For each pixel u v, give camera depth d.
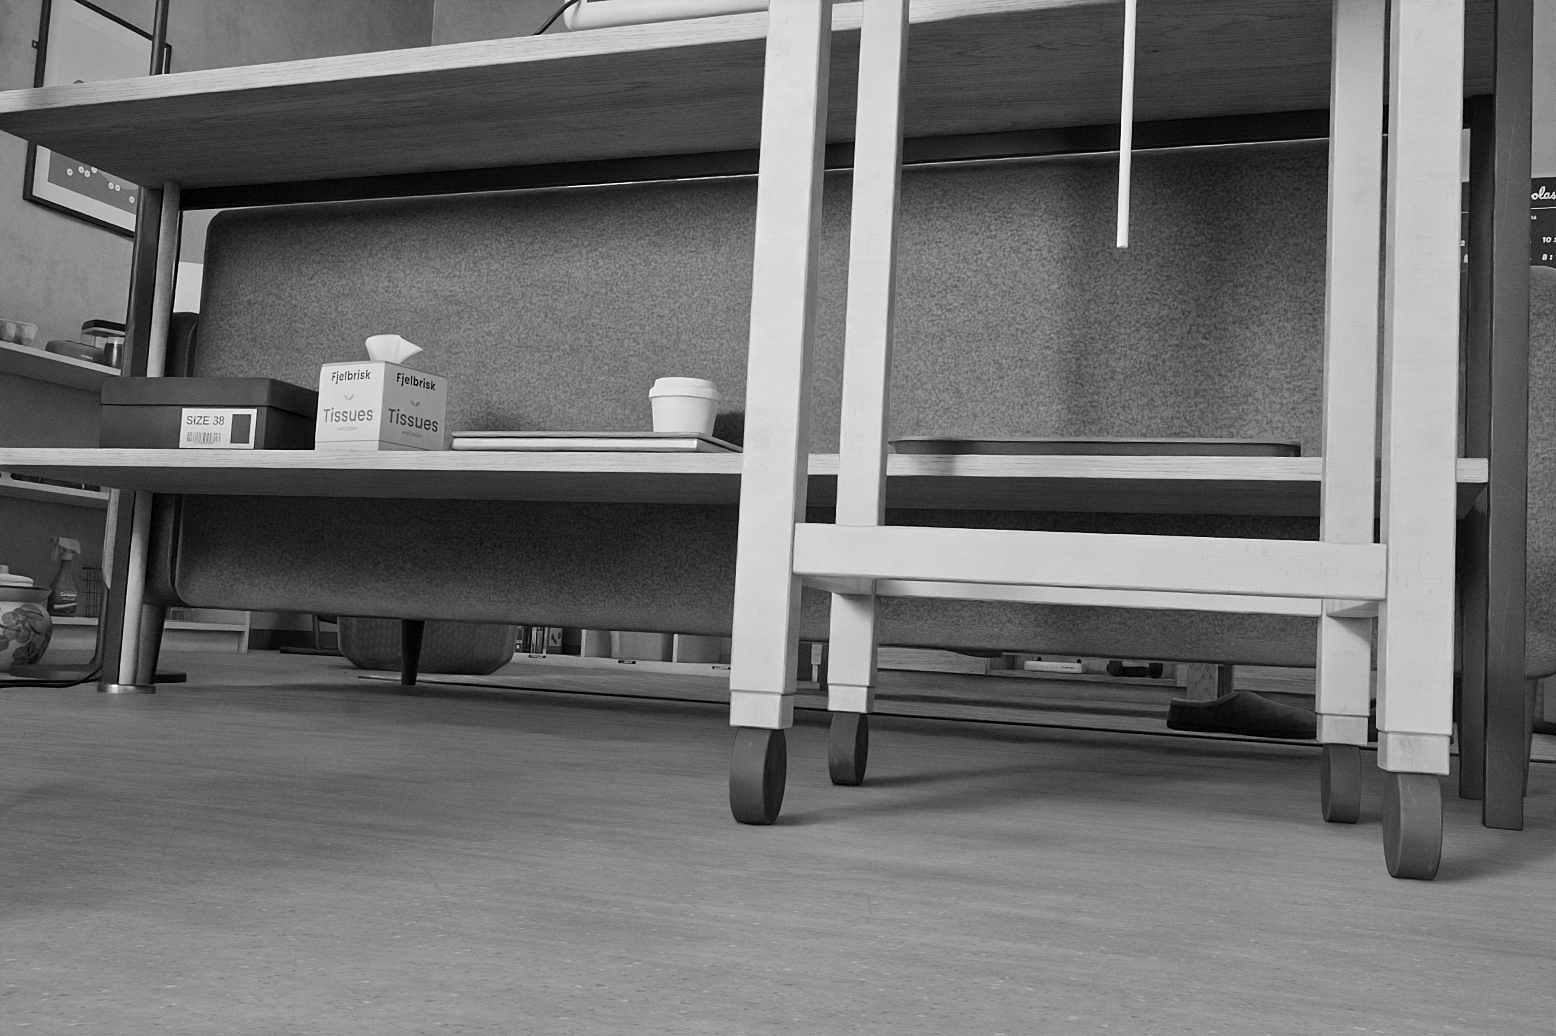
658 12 1.736
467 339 2.174
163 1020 0.463
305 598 2.240
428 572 2.155
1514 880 0.967
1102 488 1.548
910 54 1.651
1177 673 4.639
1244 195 1.808
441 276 2.200
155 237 2.331
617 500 1.995
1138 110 1.780
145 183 2.315
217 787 1.086
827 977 0.574
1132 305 1.840
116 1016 0.464
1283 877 0.921
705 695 3.221
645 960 0.586
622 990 0.534
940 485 1.603
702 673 5.217
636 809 1.093
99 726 1.577
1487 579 1.332
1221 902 0.810
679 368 2.052
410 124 1.974
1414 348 0.960
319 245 2.285
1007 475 1.494
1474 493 1.421
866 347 1.392
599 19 1.764
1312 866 0.981
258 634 5.436
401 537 2.173
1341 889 0.884
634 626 2.057
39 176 4.487
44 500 4.486
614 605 2.053
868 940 0.651
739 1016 0.507
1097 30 1.561
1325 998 0.585
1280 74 1.650
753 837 0.972
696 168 2.022
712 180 2.080
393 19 6.117
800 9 1.075
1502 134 1.355
